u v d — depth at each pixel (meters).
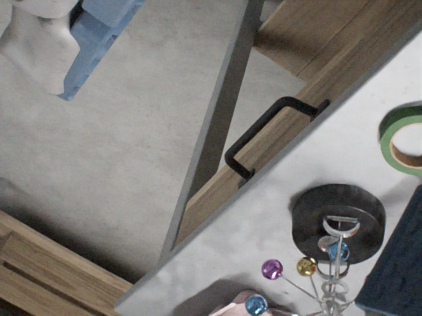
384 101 0.592
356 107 0.603
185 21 1.642
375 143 0.626
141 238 2.247
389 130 0.595
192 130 1.879
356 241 0.682
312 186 0.680
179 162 1.972
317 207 0.659
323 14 1.328
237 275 0.802
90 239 2.310
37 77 0.085
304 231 0.686
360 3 1.293
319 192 0.671
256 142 0.877
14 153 2.091
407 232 0.108
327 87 0.757
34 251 2.140
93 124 1.937
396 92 0.582
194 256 0.793
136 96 1.835
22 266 2.083
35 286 2.067
